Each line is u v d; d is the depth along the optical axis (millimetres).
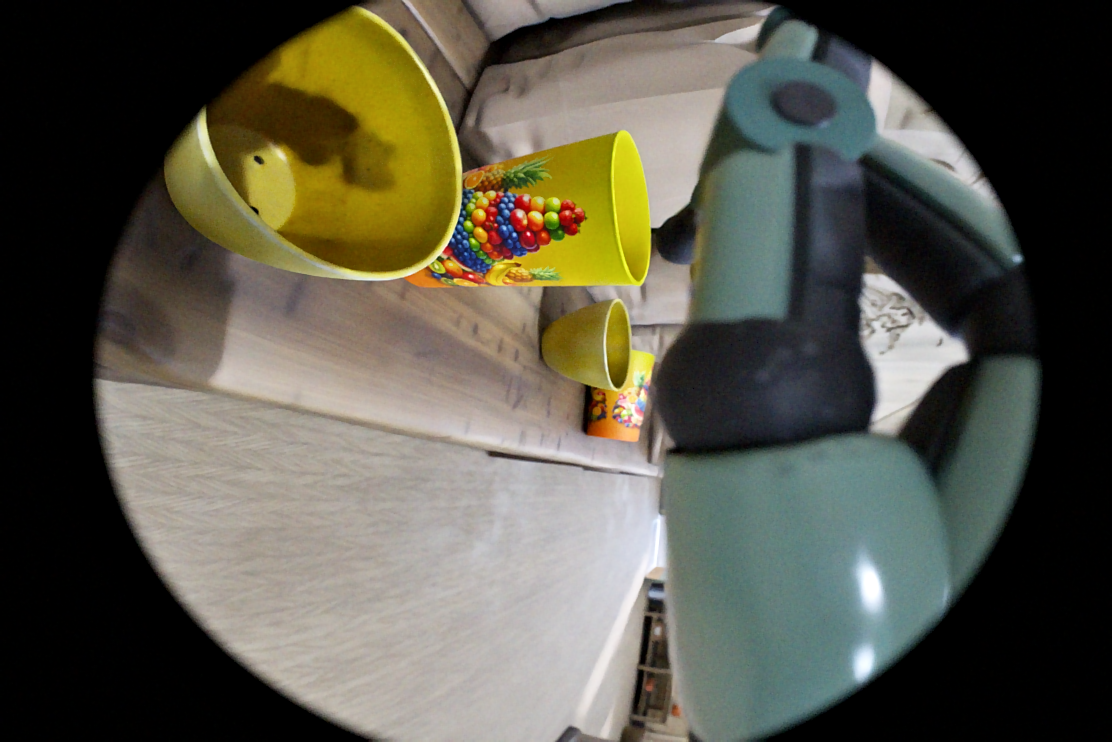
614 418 484
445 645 1432
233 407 791
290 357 163
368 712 1043
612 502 3642
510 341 337
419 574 1322
